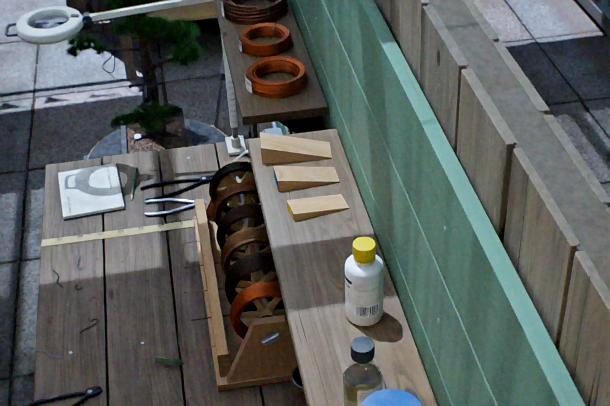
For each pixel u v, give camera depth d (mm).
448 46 1039
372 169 1417
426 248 1152
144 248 2450
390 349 1266
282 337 2005
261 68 1816
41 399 2055
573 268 777
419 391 1208
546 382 797
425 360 1235
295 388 1967
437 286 1123
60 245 2474
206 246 2310
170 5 2553
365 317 1288
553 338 843
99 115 4603
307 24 1864
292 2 2035
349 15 1434
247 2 2075
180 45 2949
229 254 2142
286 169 1562
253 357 2025
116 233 2500
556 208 814
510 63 1005
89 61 5019
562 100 4534
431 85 1124
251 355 2021
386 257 1400
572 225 799
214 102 4649
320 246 1435
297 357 1266
